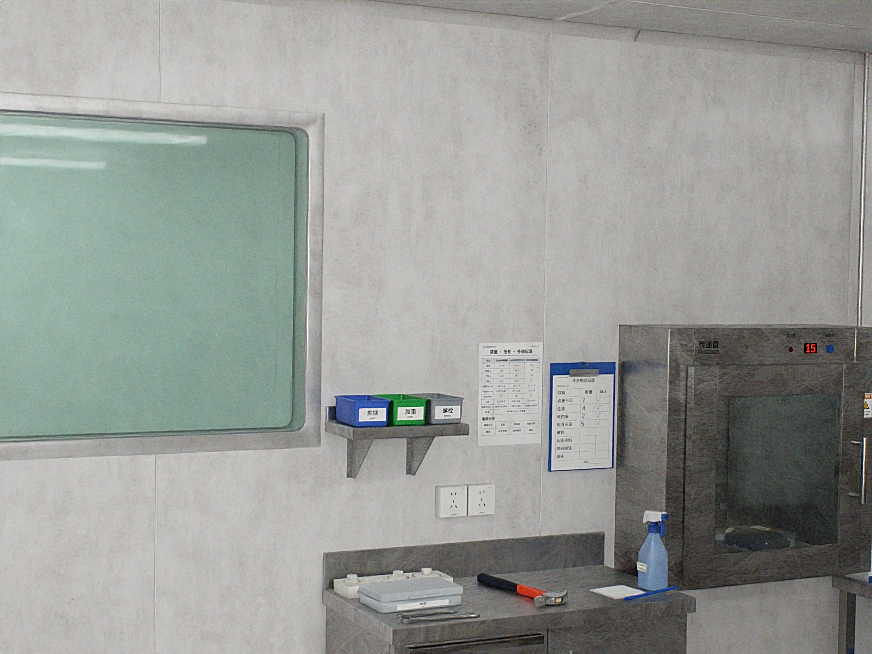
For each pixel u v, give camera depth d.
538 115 4.115
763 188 4.479
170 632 3.702
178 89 3.651
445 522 4.038
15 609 3.528
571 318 4.192
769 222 4.495
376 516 3.944
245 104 3.731
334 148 3.845
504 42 4.057
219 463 3.740
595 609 3.700
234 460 3.758
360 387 3.907
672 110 4.316
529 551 4.134
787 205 4.523
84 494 3.590
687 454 4.065
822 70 4.561
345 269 3.873
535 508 4.166
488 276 4.066
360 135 3.876
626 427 4.231
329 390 3.867
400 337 3.953
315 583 3.873
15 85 3.475
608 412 4.245
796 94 4.520
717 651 4.477
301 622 3.860
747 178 4.450
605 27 4.176
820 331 4.276
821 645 4.660
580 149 4.181
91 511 3.599
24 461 3.521
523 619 3.607
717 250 4.412
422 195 3.965
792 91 4.512
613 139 4.229
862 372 4.310
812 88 4.546
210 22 3.680
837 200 4.611
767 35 4.293
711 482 4.081
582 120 4.180
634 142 4.262
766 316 4.506
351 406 3.725
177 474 3.692
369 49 3.877
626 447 4.231
